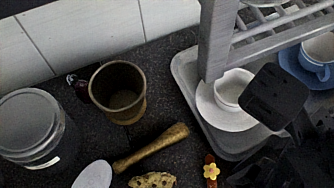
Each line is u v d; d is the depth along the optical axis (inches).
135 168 24.43
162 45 28.97
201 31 9.40
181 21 28.61
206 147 24.89
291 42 11.13
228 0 7.77
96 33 25.64
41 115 20.98
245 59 10.85
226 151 24.48
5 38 22.48
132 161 23.76
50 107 21.19
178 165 24.40
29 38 23.34
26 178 24.45
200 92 26.01
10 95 21.66
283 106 11.15
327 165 11.68
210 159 24.09
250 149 24.34
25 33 22.81
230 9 8.11
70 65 27.72
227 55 10.12
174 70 27.02
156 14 26.53
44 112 21.06
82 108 26.69
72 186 23.02
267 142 14.77
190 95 26.53
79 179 23.26
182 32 29.48
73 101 27.00
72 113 26.54
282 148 14.18
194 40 29.06
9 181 24.41
